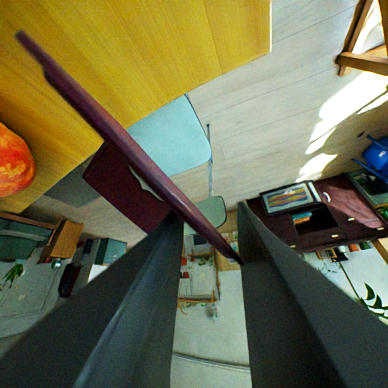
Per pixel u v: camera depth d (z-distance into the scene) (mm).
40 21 80
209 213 497
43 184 264
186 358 1404
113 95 138
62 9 77
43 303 2869
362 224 1165
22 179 161
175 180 1466
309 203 1481
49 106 136
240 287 1683
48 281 3108
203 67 123
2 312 2242
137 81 129
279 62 595
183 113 423
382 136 1002
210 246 2186
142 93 141
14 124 146
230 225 2141
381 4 342
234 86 703
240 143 1081
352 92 703
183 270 2154
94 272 3204
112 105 147
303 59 577
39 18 79
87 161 1098
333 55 554
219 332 1494
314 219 1675
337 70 609
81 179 1302
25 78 109
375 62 422
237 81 679
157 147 541
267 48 109
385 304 1014
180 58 115
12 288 2478
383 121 872
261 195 1781
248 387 1068
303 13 438
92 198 1654
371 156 1105
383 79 630
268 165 1331
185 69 124
